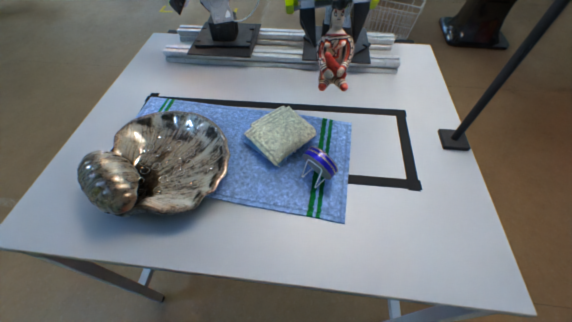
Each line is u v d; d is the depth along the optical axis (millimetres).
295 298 1156
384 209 538
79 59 2320
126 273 1234
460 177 580
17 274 1241
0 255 1297
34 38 2555
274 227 520
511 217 1360
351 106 724
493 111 1825
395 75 802
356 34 446
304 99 745
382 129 670
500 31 2402
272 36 891
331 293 1165
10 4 3030
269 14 2751
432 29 2500
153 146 618
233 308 1138
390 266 471
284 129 606
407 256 481
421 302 444
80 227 528
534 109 1828
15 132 1800
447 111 704
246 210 543
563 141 1653
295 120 622
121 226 528
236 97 756
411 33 2465
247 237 509
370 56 795
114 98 765
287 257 484
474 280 455
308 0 439
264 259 483
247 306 1142
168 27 2630
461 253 482
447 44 2340
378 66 798
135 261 486
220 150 577
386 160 612
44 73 2205
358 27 443
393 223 519
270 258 484
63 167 619
